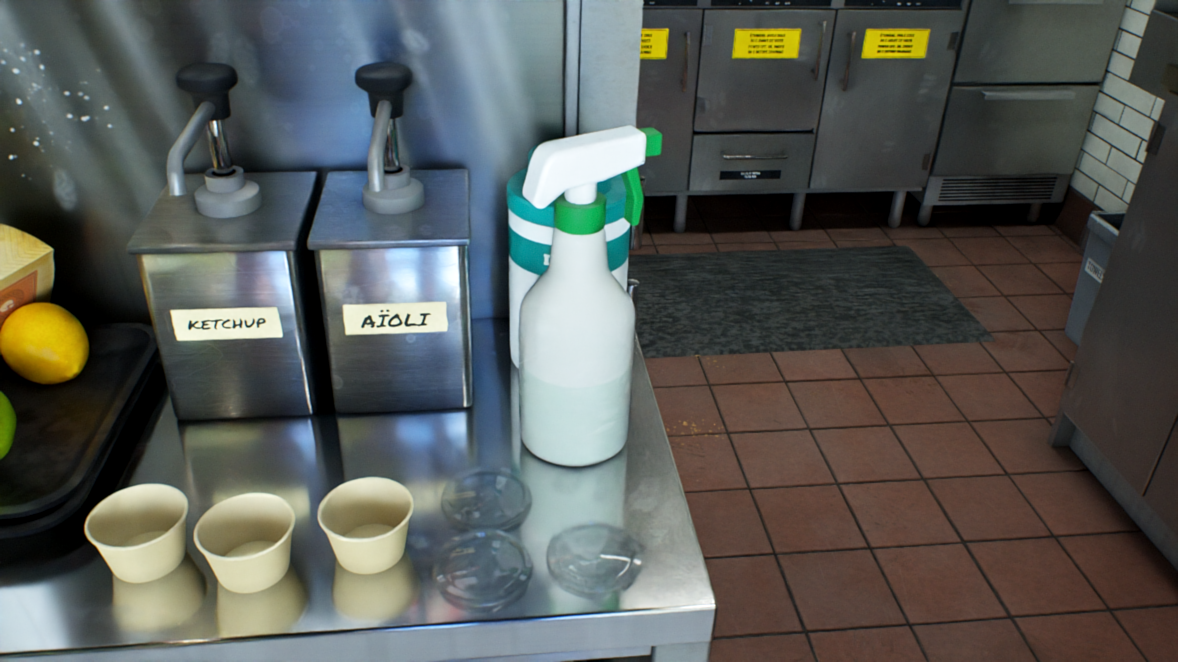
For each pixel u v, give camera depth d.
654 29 2.784
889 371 2.517
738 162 3.033
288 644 0.589
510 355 0.860
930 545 1.971
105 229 0.828
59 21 0.737
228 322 0.720
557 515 0.683
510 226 0.776
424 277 0.720
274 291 0.712
